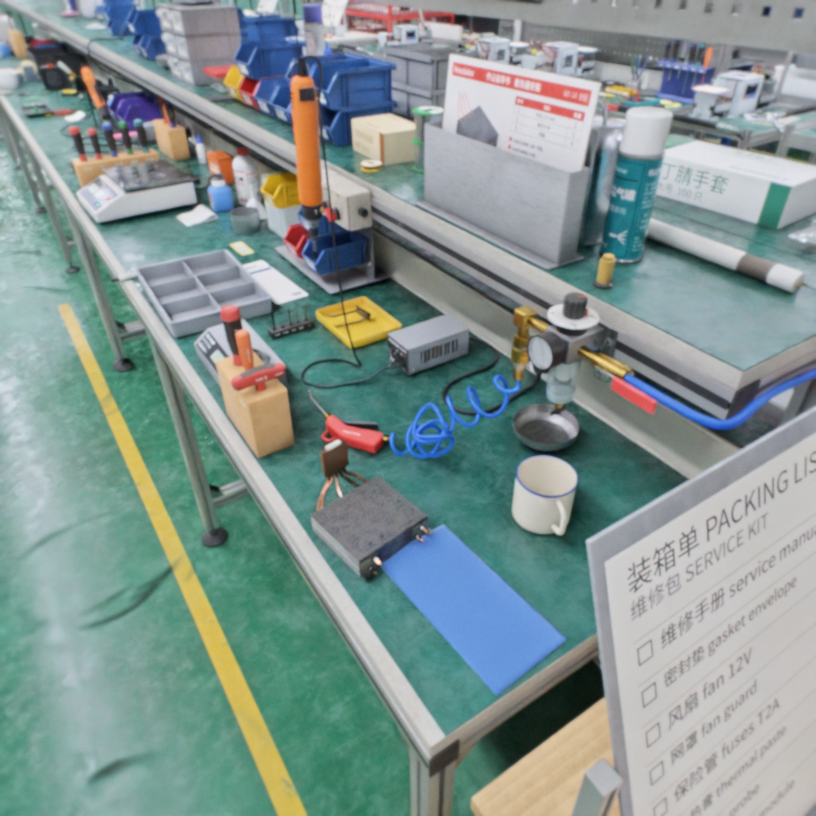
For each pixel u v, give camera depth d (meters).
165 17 1.954
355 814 1.346
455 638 0.780
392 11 5.759
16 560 1.909
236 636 1.691
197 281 1.541
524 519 0.913
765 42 0.743
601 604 0.417
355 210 1.151
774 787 0.599
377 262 1.663
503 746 1.455
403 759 1.434
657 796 0.496
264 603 1.775
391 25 5.734
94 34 3.029
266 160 2.138
